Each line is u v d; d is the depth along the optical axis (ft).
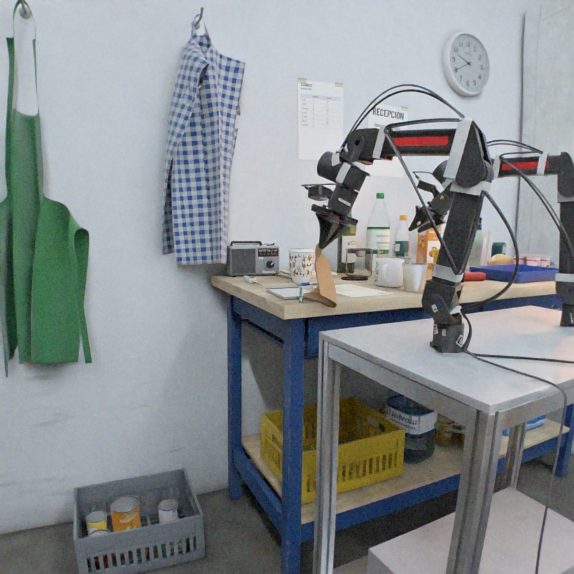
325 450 3.534
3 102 4.226
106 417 5.148
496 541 3.722
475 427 2.212
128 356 5.148
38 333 4.431
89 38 4.461
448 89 6.520
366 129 3.113
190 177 4.929
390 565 3.510
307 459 4.298
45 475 4.944
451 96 6.562
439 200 4.280
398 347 3.073
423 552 3.647
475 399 2.190
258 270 5.330
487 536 3.798
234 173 5.345
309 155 5.721
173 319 5.302
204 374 5.578
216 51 4.841
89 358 4.522
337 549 4.815
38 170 4.435
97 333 4.965
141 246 5.020
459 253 2.838
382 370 2.832
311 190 3.533
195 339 5.456
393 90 6.115
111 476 5.275
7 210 4.287
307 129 5.654
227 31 5.052
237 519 5.326
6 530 4.830
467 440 2.247
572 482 5.903
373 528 5.163
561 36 6.418
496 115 7.013
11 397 4.680
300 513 4.108
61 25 4.324
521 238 7.423
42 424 4.857
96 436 5.131
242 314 4.974
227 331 5.423
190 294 5.342
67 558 4.518
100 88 4.596
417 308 4.321
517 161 3.800
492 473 2.219
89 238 4.782
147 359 5.246
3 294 4.313
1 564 4.392
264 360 5.909
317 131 5.717
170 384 5.411
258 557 4.690
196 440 5.670
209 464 5.800
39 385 4.788
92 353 4.975
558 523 3.916
